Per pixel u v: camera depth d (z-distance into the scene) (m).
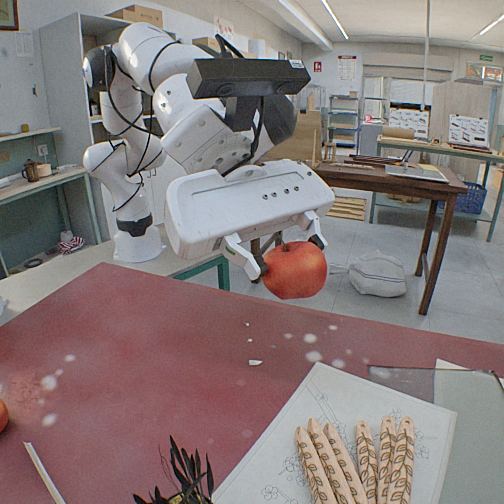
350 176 1.627
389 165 1.749
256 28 5.164
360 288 2.045
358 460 0.314
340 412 0.392
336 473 0.283
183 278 0.994
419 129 3.050
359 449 0.323
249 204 0.329
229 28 4.327
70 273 0.963
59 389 0.427
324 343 0.519
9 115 1.859
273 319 0.583
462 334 1.618
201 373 0.467
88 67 0.582
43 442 0.343
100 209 2.349
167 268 0.980
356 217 3.319
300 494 0.296
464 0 3.356
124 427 0.376
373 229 3.058
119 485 0.303
